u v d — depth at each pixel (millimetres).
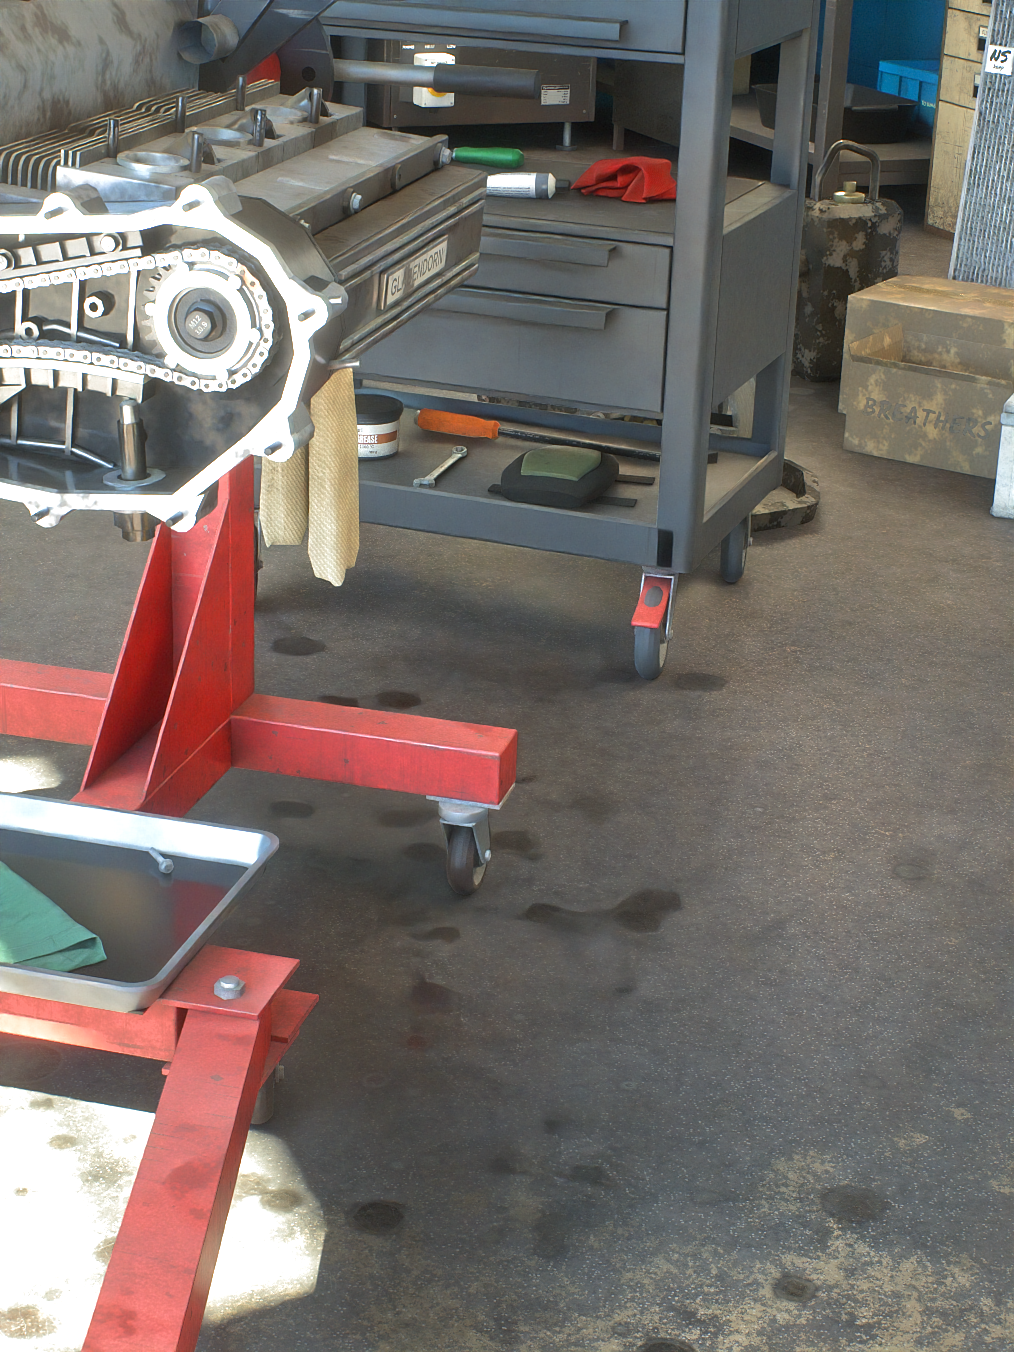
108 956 2041
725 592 3521
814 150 6099
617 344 3042
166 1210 1707
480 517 3193
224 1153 1777
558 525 3155
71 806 2250
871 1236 2019
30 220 1511
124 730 2444
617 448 3459
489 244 3028
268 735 2551
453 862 2535
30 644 3228
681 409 3040
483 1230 2008
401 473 3354
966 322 4293
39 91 1694
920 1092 2237
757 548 3716
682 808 2809
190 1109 1831
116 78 1816
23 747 2908
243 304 1533
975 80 5881
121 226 1496
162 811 2396
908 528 3837
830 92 6008
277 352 1567
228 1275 1938
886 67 6639
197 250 1533
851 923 2551
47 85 1704
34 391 1630
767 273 3228
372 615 3379
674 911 2563
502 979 2411
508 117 6997
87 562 3547
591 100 7078
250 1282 1930
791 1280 1958
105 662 3177
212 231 1550
